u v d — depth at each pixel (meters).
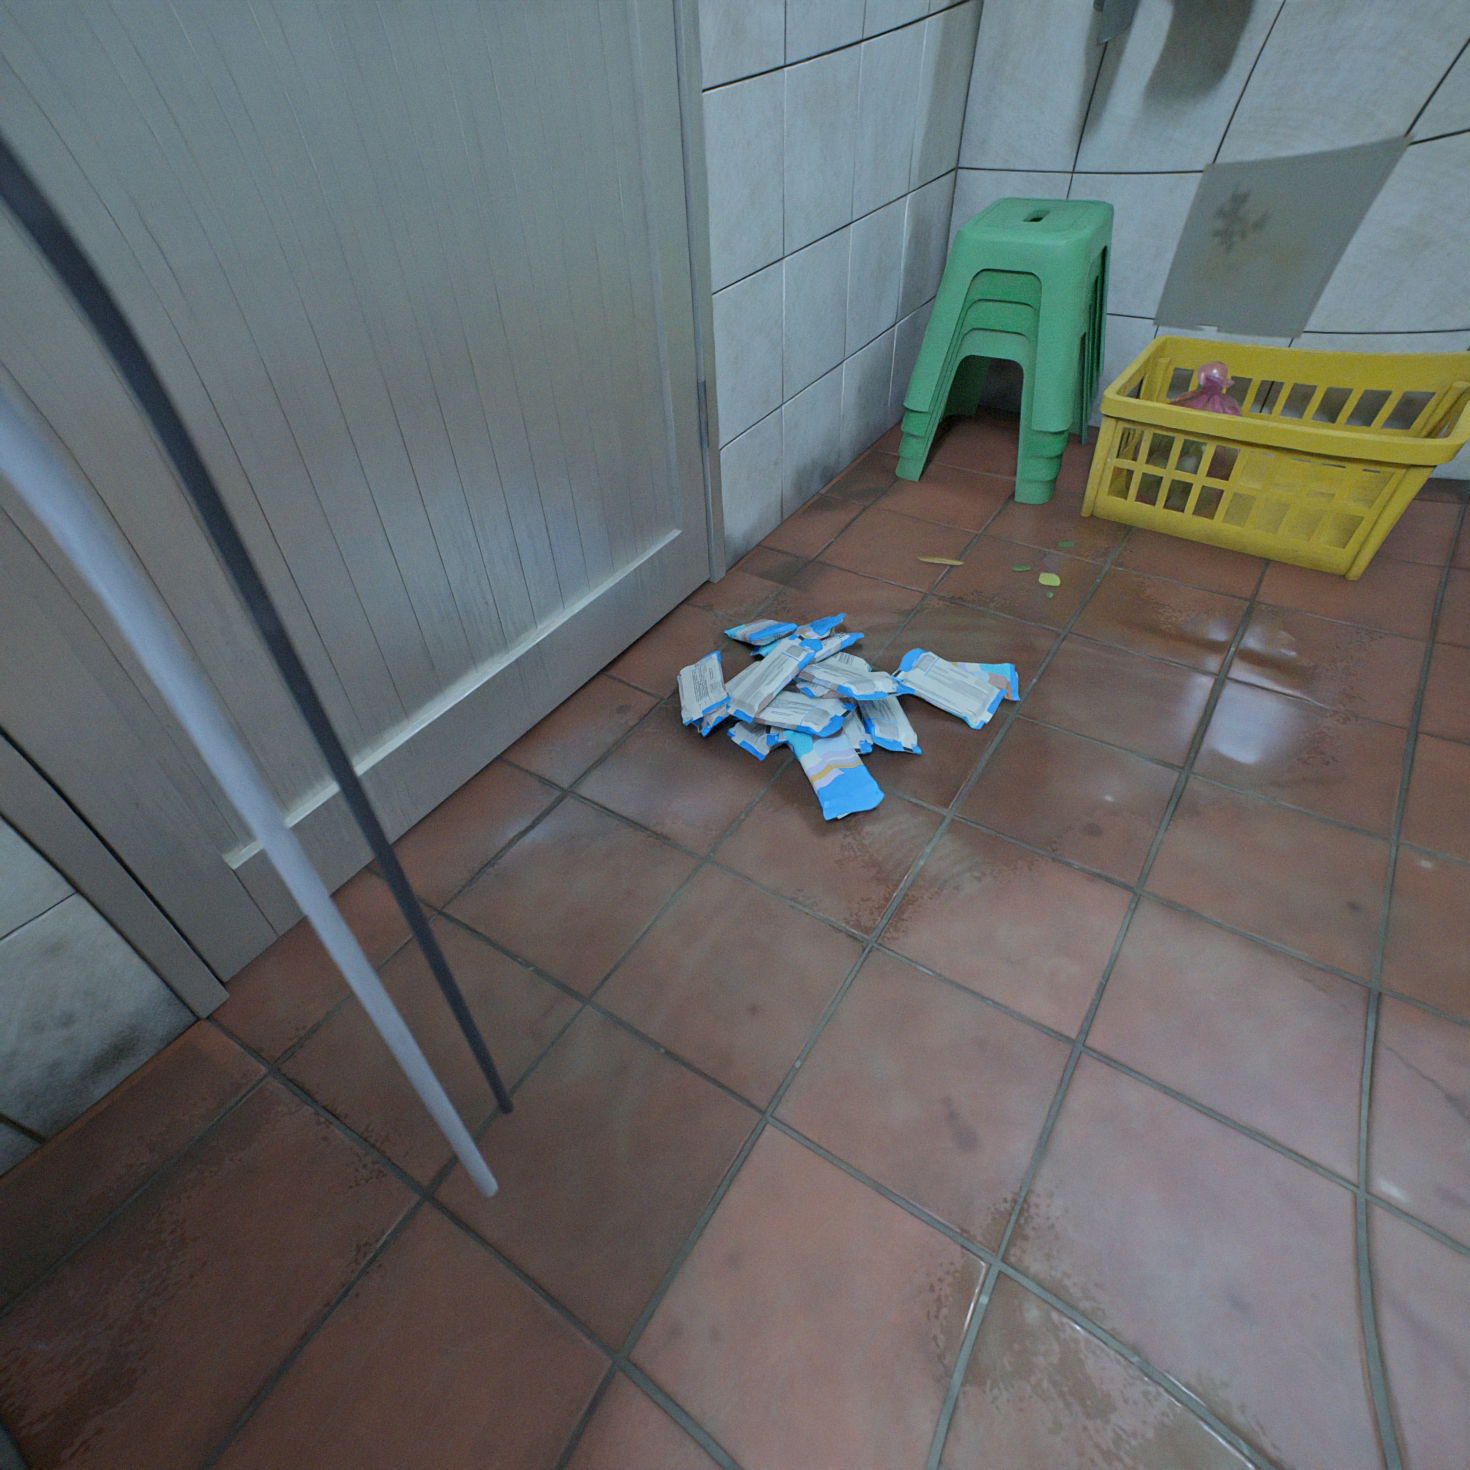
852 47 1.160
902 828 0.958
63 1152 0.747
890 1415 0.589
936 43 1.339
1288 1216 0.669
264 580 0.737
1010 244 1.289
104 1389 0.638
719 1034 0.788
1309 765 1.002
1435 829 0.930
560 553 1.036
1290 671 1.126
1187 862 0.909
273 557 0.737
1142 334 1.541
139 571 0.653
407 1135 0.736
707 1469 0.575
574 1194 0.696
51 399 0.579
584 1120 0.738
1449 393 1.305
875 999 0.807
